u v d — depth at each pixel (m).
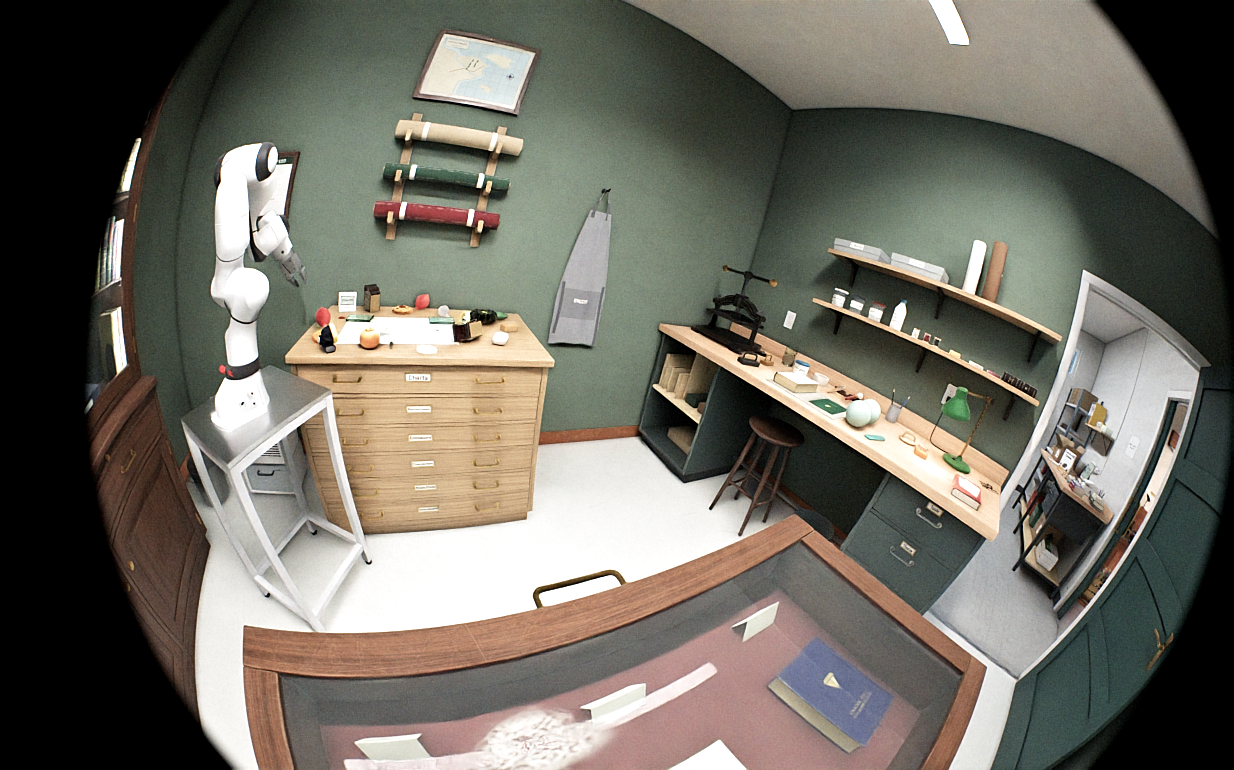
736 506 2.203
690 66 1.643
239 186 0.295
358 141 0.961
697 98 1.781
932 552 1.021
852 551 1.313
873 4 0.735
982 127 1.096
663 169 1.913
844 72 1.408
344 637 0.199
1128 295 0.560
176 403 0.540
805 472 2.255
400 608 0.922
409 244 1.349
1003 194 1.116
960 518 0.925
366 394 0.955
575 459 2.238
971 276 1.277
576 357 2.162
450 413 1.177
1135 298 0.519
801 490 2.272
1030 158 0.907
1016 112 0.804
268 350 1.035
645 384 2.566
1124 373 1.525
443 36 0.902
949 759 0.148
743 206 2.356
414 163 1.186
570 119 1.495
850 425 1.444
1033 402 0.993
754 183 2.315
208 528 0.532
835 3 0.846
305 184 0.881
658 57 1.524
